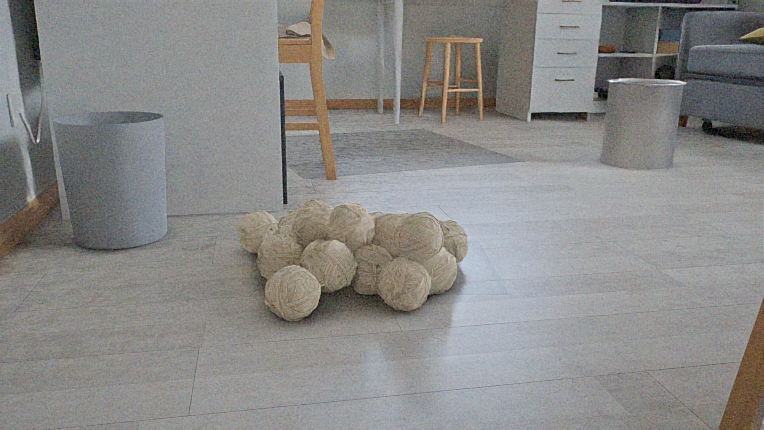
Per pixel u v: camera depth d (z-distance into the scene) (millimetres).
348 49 3984
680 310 1190
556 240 1578
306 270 1145
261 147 1748
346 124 3429
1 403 875
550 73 3537
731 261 1447
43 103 1691
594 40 3534
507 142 2937
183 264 1392
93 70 1616
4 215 1468
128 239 1478
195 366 976
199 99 1683
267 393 906
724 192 2067
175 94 1669
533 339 1073
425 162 2479
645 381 948
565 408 878
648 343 1063
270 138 1746
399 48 3359
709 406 886
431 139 2995
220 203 1769
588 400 898
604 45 4262
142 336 1068
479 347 1044
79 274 1330
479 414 862
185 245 1513
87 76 1617
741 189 2109
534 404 887
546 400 896
